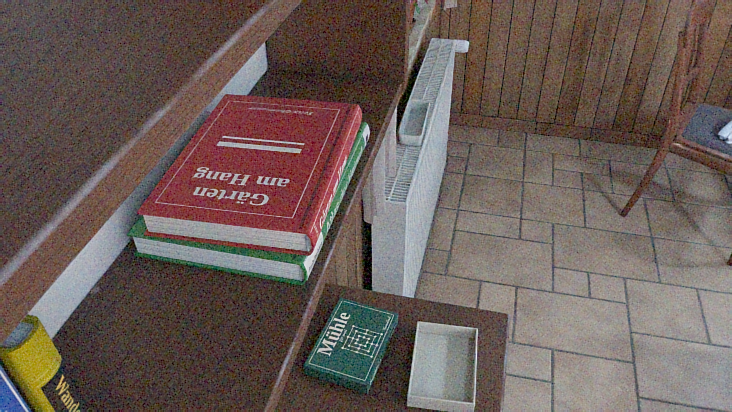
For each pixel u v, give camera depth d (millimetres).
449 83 2382
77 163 215
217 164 585
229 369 465
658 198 2744
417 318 1158
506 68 2993
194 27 311
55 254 192
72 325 500
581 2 2706
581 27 2776
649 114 2960
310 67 853
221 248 532
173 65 276
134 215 588
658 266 2402
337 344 1079
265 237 523
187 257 553
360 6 779
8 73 273
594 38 2793
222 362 470
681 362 2035
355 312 1137
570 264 2418
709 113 2428
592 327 2164
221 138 622
